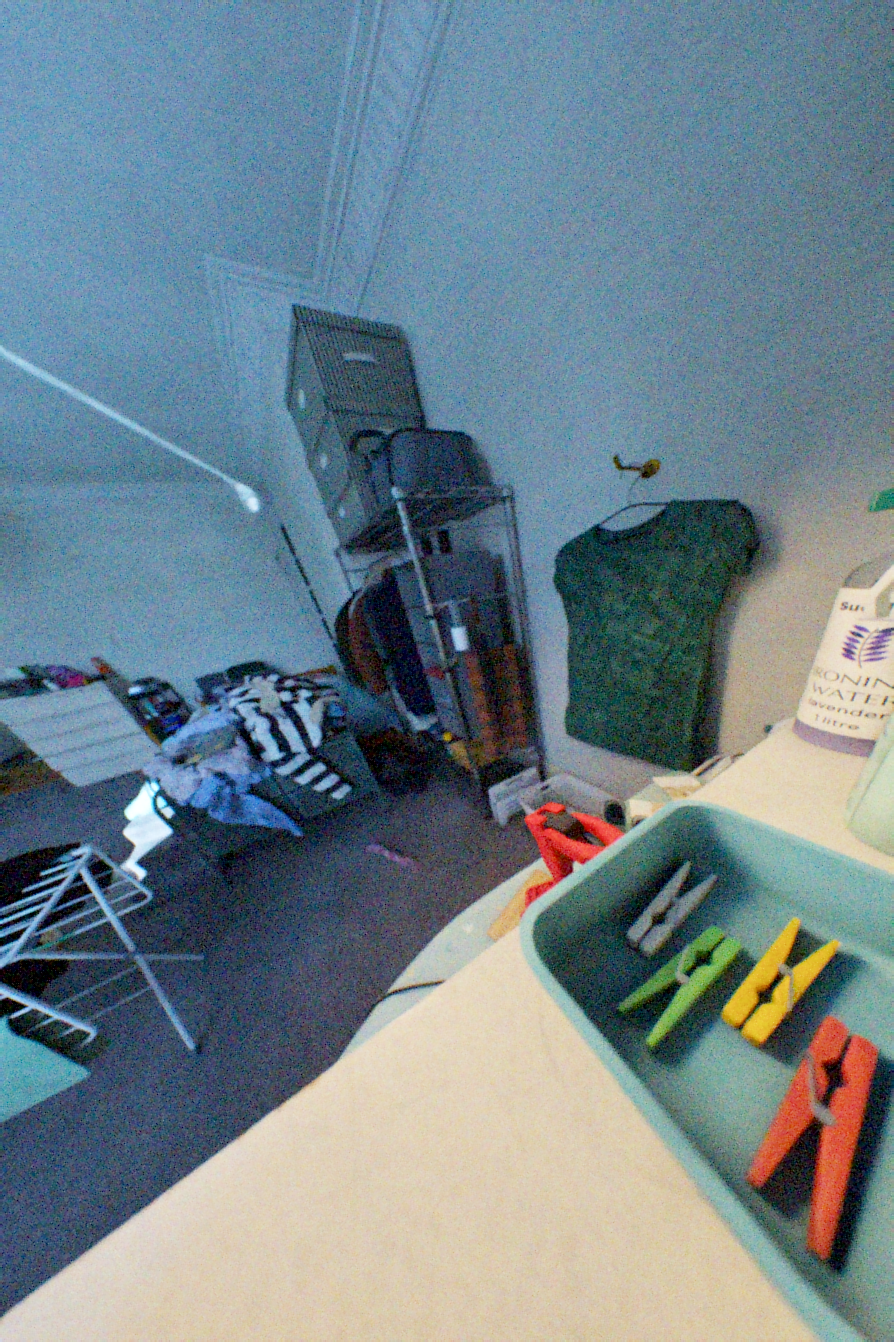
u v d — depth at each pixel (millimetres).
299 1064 819
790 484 575
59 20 635
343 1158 114
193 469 2448
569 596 983
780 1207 92
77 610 2690
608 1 506
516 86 634
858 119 398
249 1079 808
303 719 1393
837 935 150
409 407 1183
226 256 1085
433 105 765
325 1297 92
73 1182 695
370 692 2970
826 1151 95
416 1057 136
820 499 555
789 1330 79
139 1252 103
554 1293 87
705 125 485
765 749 297
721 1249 89
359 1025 876
